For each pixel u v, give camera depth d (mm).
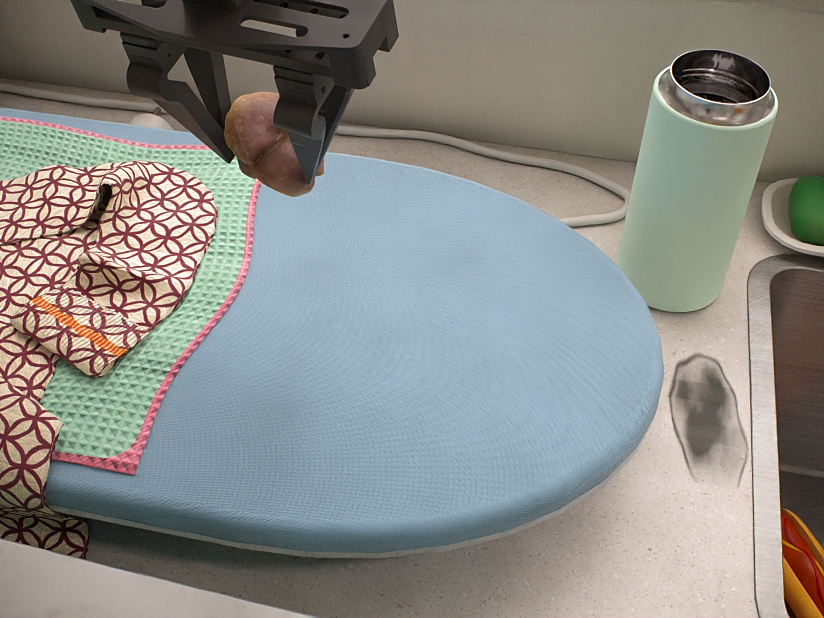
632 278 718
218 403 561
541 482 529
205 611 460
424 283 628
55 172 680
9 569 472
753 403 662
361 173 700
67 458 532
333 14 461
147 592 466
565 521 601
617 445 548
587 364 585
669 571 579
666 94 630
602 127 823
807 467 897
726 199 649
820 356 807
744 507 609
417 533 512
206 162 703
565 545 590
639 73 784
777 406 855
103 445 538
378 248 649
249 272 632
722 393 669
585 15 760
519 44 788
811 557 799
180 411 557
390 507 517
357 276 631
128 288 613
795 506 874
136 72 494
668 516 604
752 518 604
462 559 582
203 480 526
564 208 796
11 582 468
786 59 751
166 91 495
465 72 814
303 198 681
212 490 522
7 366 571
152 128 734
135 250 638
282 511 514
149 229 649
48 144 714
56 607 460
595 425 555
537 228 664
